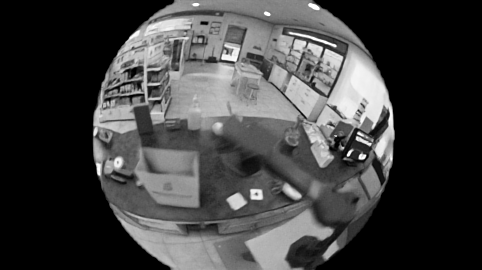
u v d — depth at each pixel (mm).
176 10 3038
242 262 919
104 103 1376
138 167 284
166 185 329
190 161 394
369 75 1763
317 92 3147
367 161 2272
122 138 580
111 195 304
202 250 952
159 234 907
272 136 265
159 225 737
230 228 860
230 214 494
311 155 909
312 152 939
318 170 809
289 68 4798
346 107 2725
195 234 1081
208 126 867
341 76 2675
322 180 747
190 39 4831
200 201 503
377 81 1532
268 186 642
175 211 434
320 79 3228
